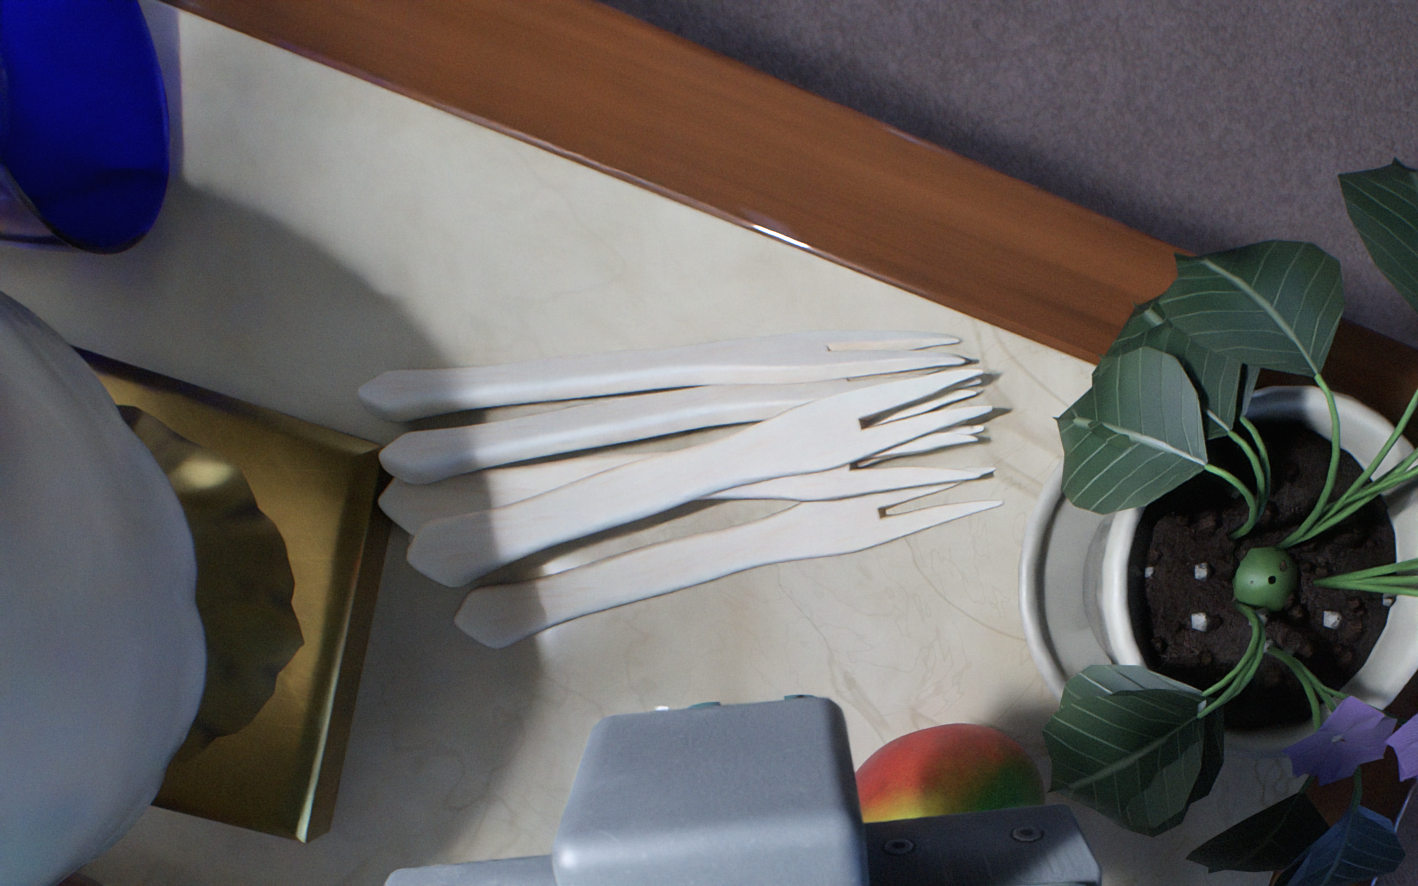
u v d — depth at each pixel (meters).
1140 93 0.897
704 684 0.403
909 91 0.871
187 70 0.333
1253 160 0.923
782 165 0.364
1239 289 0.269
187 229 0.344
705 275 0.369
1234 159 0.920
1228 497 0.341
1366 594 0.356
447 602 0.382
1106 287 0.389
